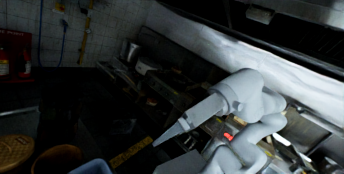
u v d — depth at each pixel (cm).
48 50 202.1
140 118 217.6
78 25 214.0
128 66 271.8
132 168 141.6
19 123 59.8
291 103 167.5
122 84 250.1
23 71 171.1
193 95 169.7
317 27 143.6
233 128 135.0
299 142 171.9
